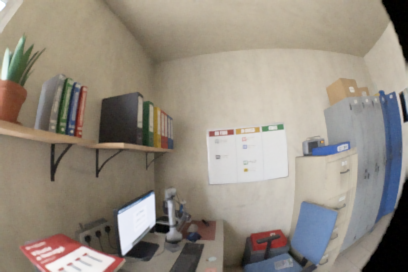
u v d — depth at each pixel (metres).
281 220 1.089
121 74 1.235
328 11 0.618
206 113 1.647
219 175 1.445
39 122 0.455
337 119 0.884
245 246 1.127
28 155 0.451
